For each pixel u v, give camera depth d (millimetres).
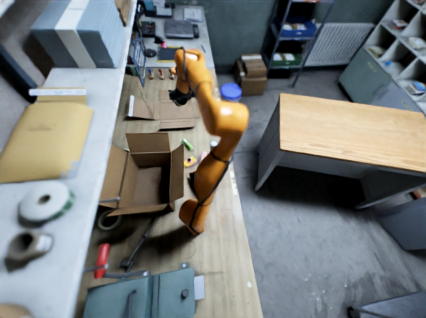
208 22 2467
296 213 1954
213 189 555
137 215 952
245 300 809
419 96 2160
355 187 2183
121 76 731
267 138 1814
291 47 2874
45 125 530
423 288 1694
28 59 672
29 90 602
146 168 1091
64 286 378
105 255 598
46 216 413
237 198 1045
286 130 1353
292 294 1585
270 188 2080
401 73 2232
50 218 424
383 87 2427
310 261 1728
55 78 683
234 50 2826
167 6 1961
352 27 2729
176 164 912
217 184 547
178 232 925
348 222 1955
